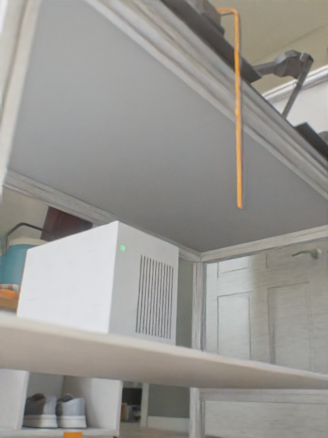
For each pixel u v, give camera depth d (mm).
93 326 957
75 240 1102
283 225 1677
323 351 2296
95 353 746
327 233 1643
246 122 1032
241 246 1876
